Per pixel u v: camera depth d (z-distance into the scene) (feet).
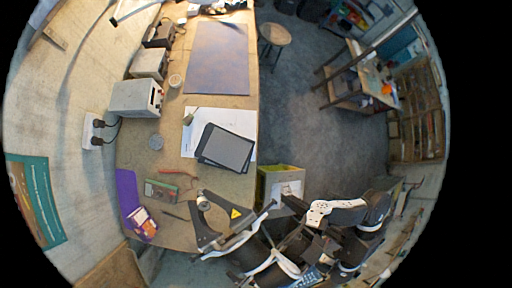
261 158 4.461
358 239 0.553
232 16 2.197
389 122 4.880
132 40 1.739
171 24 1.741
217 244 0.492
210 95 1.903
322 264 0.773
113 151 1.656
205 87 1.906
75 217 0.626
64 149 0.728
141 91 1.409
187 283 1.713
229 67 1.978
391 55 5.075
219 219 1.635
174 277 1.840
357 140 4.804
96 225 0.931
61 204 0.491
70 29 0.493
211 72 1.948
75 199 0.739
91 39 0.880
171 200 1.525
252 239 0.490
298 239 0.535
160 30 1.698
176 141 1.778
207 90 1.900
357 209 0.638
